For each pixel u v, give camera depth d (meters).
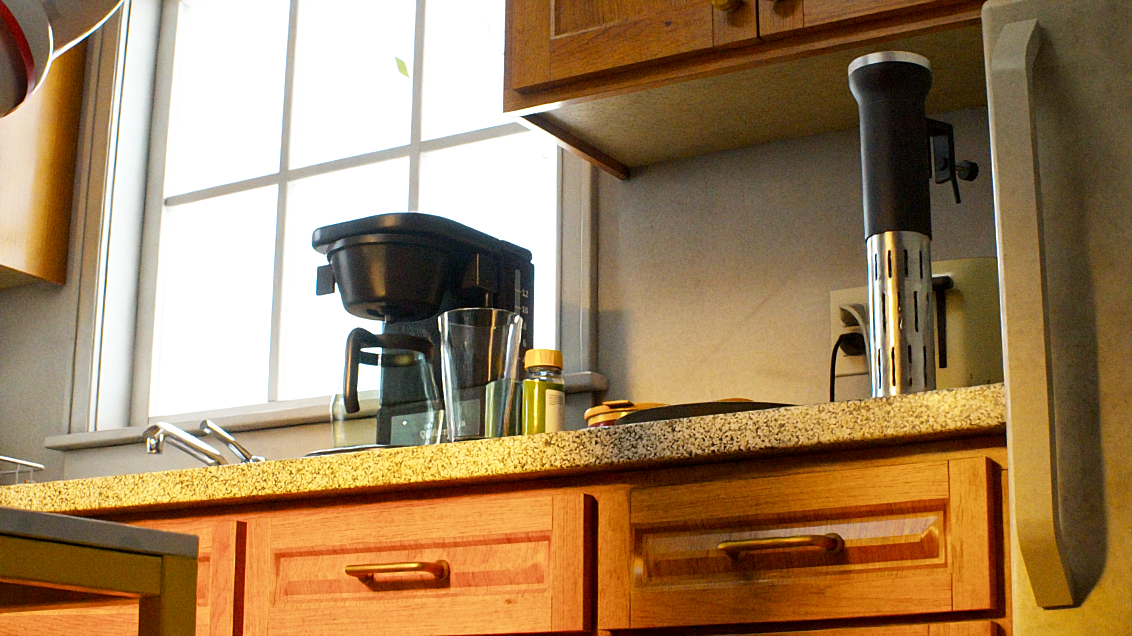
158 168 3.164
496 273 2.259
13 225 3.024
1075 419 1.349
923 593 1.562
